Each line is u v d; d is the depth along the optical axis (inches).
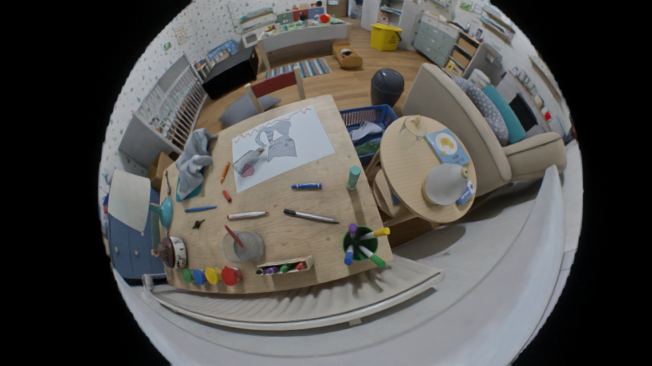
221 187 14.18
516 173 12.00
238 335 6.68
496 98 19.08
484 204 29.70
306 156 15.30
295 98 44.67
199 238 12.32
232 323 6.31
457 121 18.53
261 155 15.31
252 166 14.92
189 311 5.80
